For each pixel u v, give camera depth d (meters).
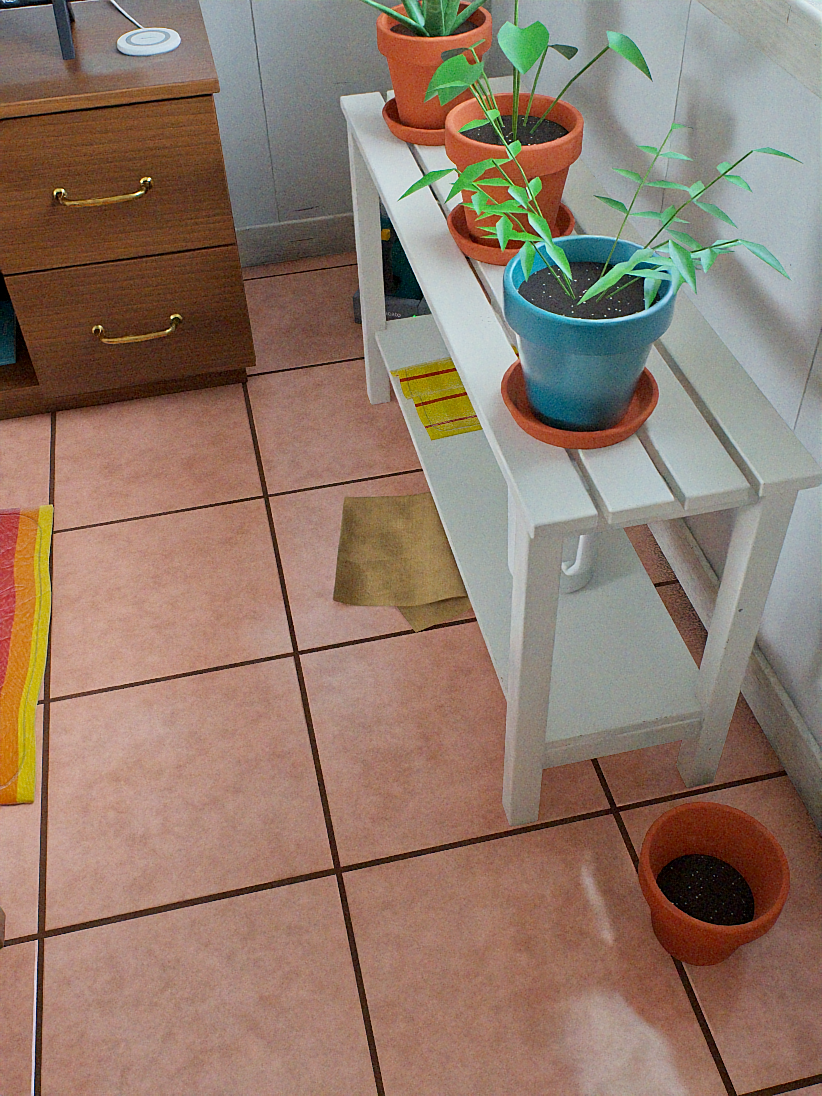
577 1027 1.123
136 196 1.591
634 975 1.160
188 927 1.216
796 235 1.112
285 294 2.174
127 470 1.795
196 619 1.551
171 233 1.685
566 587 1.346
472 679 1.456
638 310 0.918
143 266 1.712
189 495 1.745
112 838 1.301
